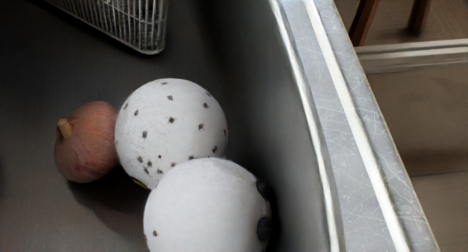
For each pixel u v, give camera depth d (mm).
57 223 588
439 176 1496
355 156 407
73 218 592
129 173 580
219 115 574
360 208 380
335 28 480
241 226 488
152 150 547
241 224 488
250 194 502
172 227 488
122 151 567
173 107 551
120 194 611
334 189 389
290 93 464
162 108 550
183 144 546
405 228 364
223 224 483
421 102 1656
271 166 537
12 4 796
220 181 496
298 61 465
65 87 704
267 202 516
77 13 764
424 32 1844
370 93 436
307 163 424
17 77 712
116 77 717
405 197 379
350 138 416
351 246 363
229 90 682
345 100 435
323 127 422
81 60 734
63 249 570
